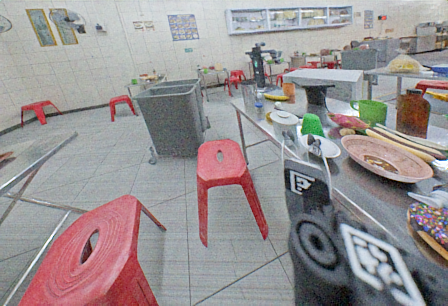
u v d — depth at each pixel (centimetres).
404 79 246.1
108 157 127.0
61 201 89.7
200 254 59.1
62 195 93.9
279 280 50.3
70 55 252.9
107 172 109.5
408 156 34.3
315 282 10.3
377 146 39.6
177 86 121.3
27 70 239.4
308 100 76.9
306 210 17.3
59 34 242.9
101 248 41.5
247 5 333.0
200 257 58.2
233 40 335.0
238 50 342.1
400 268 9.0
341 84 90.6
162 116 101.1
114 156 127.4
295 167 19.1
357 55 238.6
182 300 48.4
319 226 12.7
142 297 39.2
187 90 120.8
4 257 65.2
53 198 92.4
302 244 11.9
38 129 206.0
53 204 71.0
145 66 289.5
